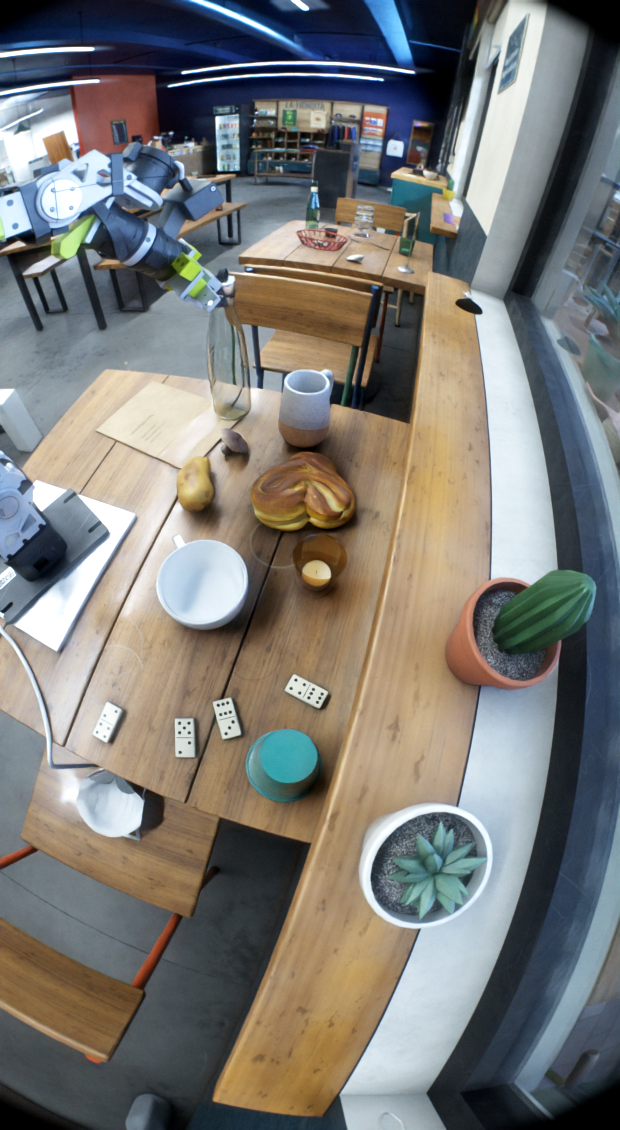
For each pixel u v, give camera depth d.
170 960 0.722
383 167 5.657
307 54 2.432
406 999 0.174
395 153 5.199
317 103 4.436
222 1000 0.659
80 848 0.546
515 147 0.385
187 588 0.493
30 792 0.939
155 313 2.236
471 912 0.215
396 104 4.098
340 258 1.109
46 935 0.696
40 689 0.427
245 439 0.635
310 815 0.381
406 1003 0.172
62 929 0.721
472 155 1.350
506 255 0.619
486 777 0.273
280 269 0.819
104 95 3.305
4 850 0.823
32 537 0.437
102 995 0.237
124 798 0.603
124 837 0.570
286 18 1.469
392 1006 0.171
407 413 1.728
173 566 0.468
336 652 0.474
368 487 0.596
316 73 3.360
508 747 0.285
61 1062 0.379
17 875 0.788
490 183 0.581
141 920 0.784
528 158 0.395
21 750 1.001
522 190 0.466
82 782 0.571
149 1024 0.573
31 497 0.408
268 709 0.439
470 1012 0.159
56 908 0.757
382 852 0.198
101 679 0.442
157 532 0.545
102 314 2.057
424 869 0.171
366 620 0.495
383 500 0.586
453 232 1.067
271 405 0.679
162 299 2.352
